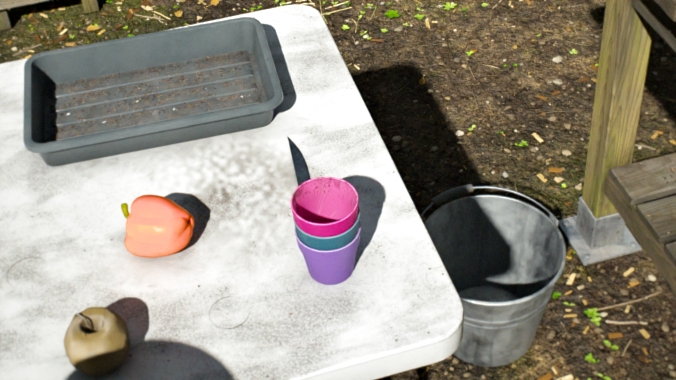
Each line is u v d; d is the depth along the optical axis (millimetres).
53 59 1678
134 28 3118
